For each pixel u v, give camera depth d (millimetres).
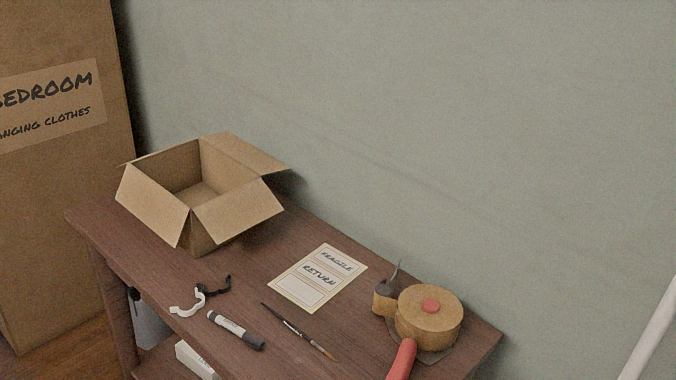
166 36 1478
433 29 892
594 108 760
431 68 923
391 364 916
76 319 1846
